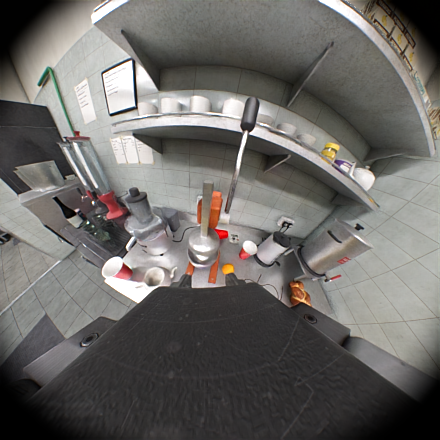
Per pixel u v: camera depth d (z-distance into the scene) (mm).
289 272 459
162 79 160
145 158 404
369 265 171
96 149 340
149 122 156
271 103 201
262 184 437
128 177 497
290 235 652
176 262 414
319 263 316
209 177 457
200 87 191
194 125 165
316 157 157
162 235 376
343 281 264
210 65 136
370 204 166
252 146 276
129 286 256
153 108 184
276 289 372
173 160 410
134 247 403
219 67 140
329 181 248
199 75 161
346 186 172
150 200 621
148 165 434
